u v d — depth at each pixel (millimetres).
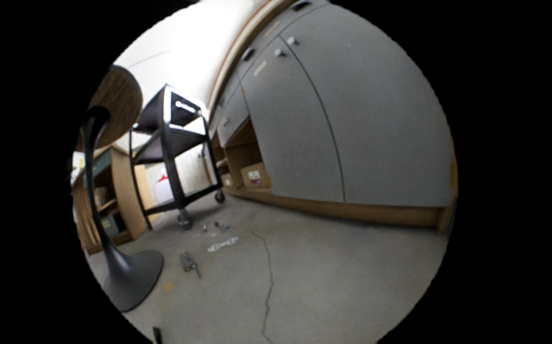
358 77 129
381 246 166
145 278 172
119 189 498
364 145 195
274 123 406
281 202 646
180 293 171
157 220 1107
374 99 130
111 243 135
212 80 2036
